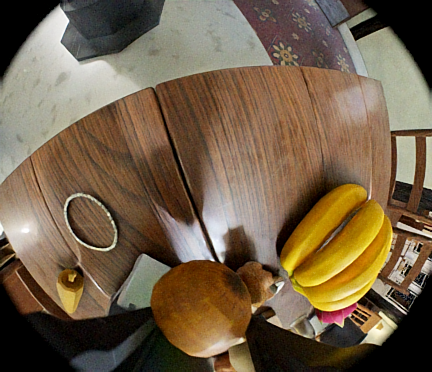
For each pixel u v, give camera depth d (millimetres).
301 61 834
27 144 143
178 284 54
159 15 145
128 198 109
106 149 98
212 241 131
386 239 88
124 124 97
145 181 109
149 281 97
